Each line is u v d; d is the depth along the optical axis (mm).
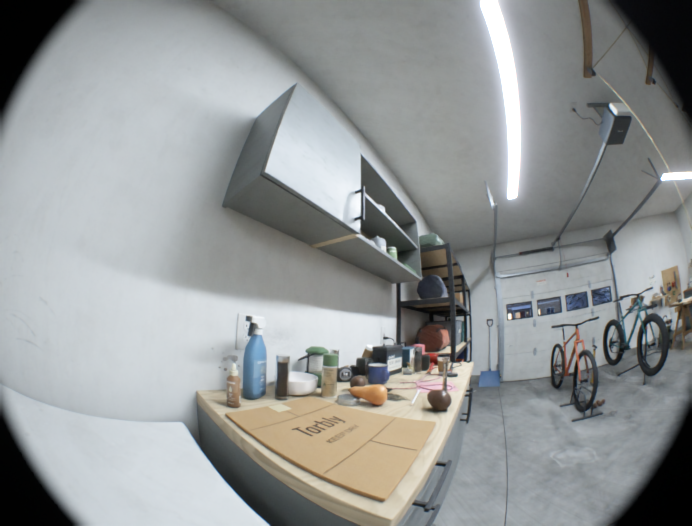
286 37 852
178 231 523
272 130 579
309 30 818
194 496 131
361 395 579
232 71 673
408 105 1380
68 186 211
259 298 742
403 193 2395
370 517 137
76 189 236
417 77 1122
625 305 1590
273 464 242
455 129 1524
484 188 2240
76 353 206
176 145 508
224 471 319
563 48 398
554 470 482
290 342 823
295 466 239
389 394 673
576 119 881
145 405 334
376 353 1024
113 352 305
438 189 2409
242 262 705
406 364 1190
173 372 438
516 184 1966
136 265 406
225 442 335
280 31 801
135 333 374
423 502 208
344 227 803
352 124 1597
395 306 1719
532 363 2702
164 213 486
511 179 1911
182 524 68
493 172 1940
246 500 253
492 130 1421
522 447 944
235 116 706
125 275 375
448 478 619
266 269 787
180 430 298
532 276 3124
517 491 498
